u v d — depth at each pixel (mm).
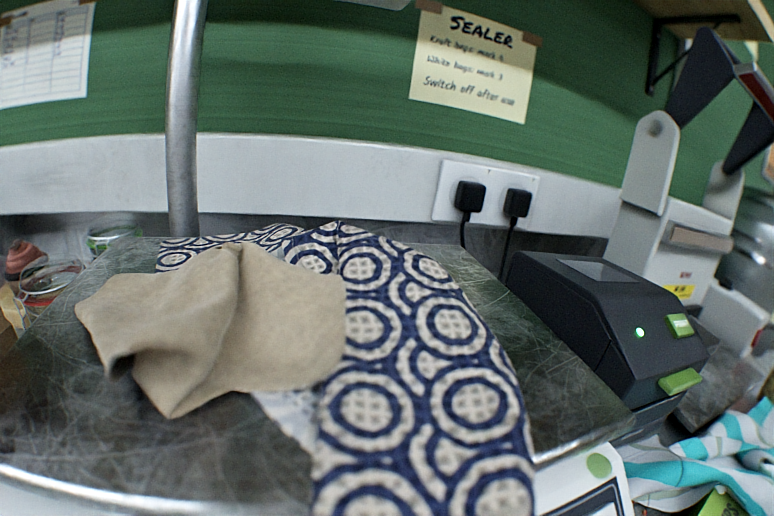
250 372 135
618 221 383
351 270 188
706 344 352
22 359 101
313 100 410
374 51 396
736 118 583
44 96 296
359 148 392
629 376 175
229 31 343
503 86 448
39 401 87
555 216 498
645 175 324
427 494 90
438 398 126
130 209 356
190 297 151
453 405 123
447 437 109
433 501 88
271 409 120
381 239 209
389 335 151
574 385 153
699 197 665
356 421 110
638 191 336
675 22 385
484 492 90
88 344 127
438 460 100
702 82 231
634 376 171
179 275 175
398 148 403
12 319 228
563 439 120
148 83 344
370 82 414
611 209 520
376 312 161
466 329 157
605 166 550
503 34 411
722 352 341
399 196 430
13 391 84
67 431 82
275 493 89
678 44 452
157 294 165
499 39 414
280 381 132
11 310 225
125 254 218
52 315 136
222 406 118
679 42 448
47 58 273
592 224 524
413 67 414
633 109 508
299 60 382
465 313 167
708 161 619
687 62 244
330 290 172
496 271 571
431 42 402
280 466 99
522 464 96
